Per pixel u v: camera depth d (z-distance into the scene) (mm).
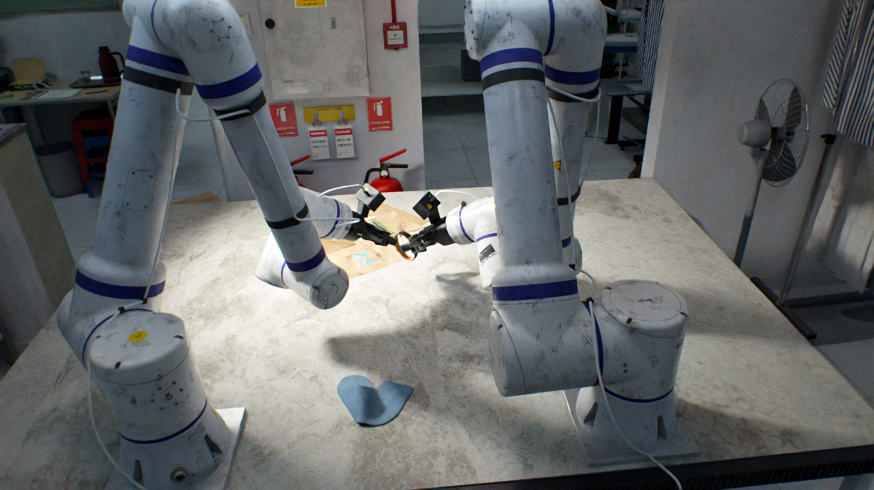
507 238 1096
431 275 1743
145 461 1073
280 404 1306
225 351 1464
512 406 1288
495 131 1109
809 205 2562
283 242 1231
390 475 1139
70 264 3265
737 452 1168
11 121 4397
